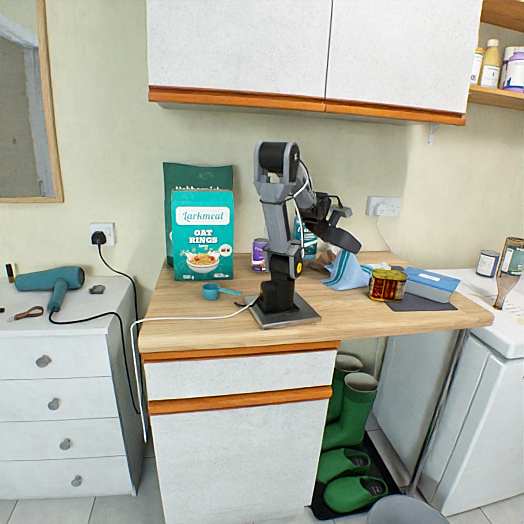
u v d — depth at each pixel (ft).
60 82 3.312
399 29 2.787
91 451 3.425
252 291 3.187
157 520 3.604
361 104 2.985
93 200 3.773
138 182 3.803
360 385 4.626
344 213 3.154
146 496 3.878
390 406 4.759
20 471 3.357
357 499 3.727
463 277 4.325
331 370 2.822
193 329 2.479
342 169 4.203
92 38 3.234
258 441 2.954
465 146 4.412
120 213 3.880
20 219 3.684
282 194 2.183
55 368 3.019
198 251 3.269
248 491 3.175
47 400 3.118
